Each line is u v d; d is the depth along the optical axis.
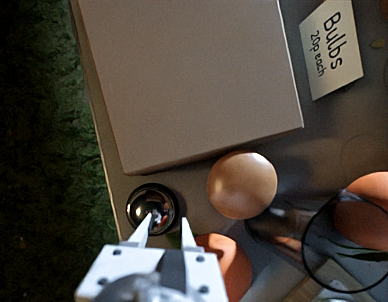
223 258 0.277
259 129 0.248
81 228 1.092
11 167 1.077
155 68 0.245
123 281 0.115
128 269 0.150
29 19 1.021
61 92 1.043
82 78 1.036
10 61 1.038
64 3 1.012
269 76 0.243
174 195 0.367
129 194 0.373
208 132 0.249
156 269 0.152
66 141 1.061
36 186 1.081
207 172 0.367
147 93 0.248
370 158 0.359
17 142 1.067
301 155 0.361
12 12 1.020
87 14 0.243
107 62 0.246
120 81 0.247
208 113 0.248
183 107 0.248
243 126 0.248
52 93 1.045
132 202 0.337
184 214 0.373
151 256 0.166
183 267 0.129
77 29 0.354
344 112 0.354
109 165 0.370
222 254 0.280
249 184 0.248
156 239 0.378
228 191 0.251
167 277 0.114
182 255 0.158
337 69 0.311
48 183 1.079
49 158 1.069
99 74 0.247
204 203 0.371
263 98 0.245
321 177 0.363
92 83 0.360
